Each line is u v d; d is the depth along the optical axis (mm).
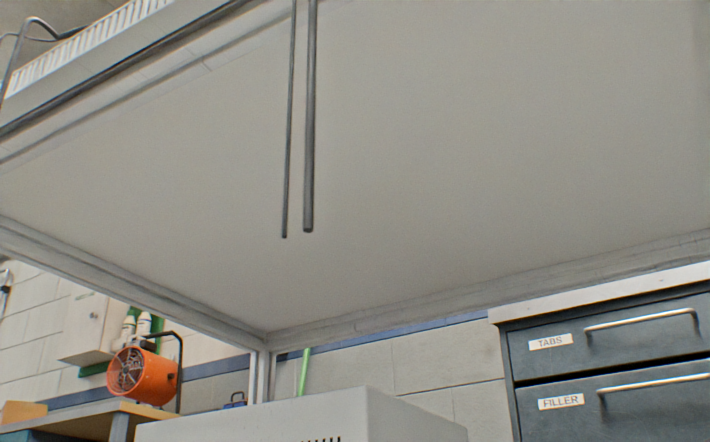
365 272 1285
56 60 746
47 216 1075
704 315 1356
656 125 879
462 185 1007
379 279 1316
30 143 840
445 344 2254
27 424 2497
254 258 1224
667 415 1315
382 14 701
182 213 1072
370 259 1234
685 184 1012
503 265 1265
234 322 1496
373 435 703
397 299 1411
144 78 720
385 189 1014
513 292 1283
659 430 1312
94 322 3149
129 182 987
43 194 1014
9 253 1094
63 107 772
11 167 870
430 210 1073
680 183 1010
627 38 737
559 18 709
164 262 1234
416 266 1264
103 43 695
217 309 1449
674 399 1321
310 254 1212
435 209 1071
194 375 2856
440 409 2162
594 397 1406
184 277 1295
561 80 798
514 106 840
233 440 788
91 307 3215
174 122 860
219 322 1467
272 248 1188
